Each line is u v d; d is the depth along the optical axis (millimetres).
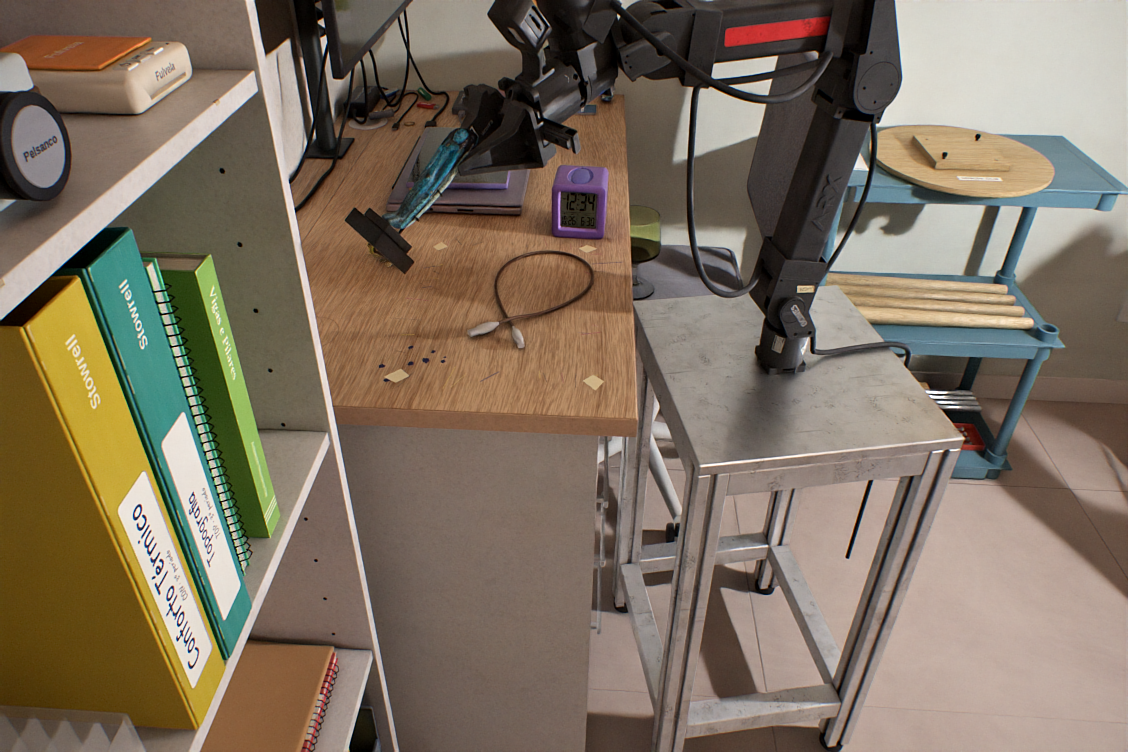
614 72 798
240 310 728
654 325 1151
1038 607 1568
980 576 1629
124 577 463
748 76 801
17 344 372
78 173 447
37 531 446
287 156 1359
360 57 1192
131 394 458
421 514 996
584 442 912
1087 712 1393
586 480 945
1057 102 1671
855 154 895
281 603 963
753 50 805
